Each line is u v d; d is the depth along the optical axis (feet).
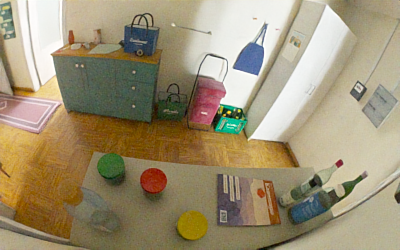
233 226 1.433
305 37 3.907
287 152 7.239
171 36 4.865
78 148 4.354
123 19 4.178
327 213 1.728
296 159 6.676
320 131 5.529
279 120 6.214
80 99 4.833
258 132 6.662
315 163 5.519
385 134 2.486
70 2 3.151
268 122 6.249
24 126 3.815
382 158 2.484
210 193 1.679
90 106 5.099
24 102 4.536
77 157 4.119
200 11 4.307
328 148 4.979
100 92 4.762
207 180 1.799
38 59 4.824
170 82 6.198
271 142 7.467
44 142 3.895
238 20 4.557
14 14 2.270
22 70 4.240
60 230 2.370
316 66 4.359
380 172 2.451
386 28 1.916
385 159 2.357
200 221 1.161
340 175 4.132
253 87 6.622
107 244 0.972
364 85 3.364
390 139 2.267
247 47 5.177
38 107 4.742
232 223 1.436
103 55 3.797
